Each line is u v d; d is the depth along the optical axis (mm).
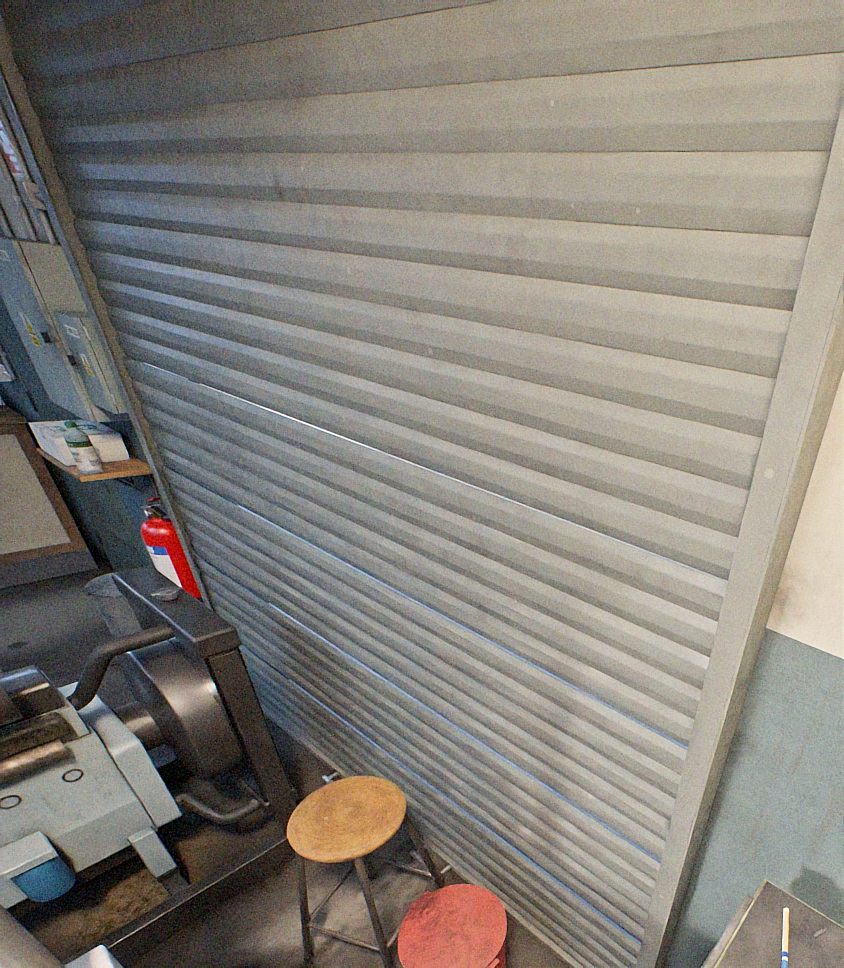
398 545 1388
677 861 1206
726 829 1192
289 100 994
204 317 1463
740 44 594
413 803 2022
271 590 1991
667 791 1170
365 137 927
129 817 1616
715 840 1230
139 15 1122
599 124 707
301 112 983
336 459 1376
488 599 1256
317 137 987
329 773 2357
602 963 1682
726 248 685
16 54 1458
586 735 1248
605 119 700
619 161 715
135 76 1210
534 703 1314
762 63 592
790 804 1055
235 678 1565
